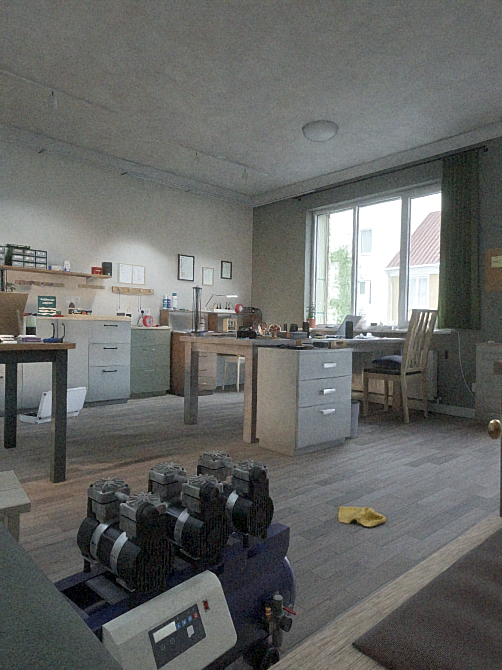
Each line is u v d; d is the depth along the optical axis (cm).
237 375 583.0
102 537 90.9
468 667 38.3
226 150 494.1
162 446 316.1
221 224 637.2
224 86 364.0
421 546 179.5
